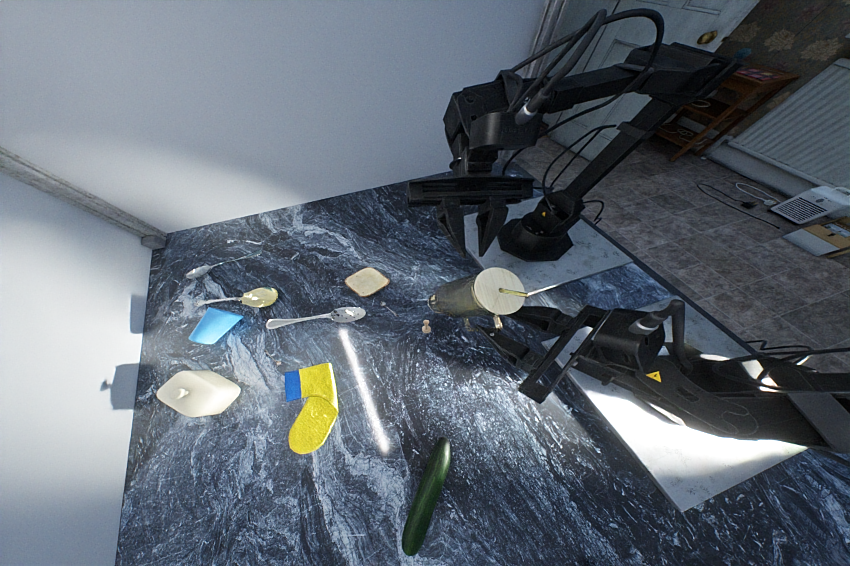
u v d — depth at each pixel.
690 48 0.307
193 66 0.456
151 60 0.433
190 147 0.575
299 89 0.538
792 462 0.428
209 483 0.433
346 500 0.416
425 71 0.583
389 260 0.691
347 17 0.460
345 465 0.442
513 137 0.185
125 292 0.600
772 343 1.259
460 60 0.585
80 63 0.411
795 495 0.404
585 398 0.490
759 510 0.396
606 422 0.461
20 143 0.478
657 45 0.236
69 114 0.462
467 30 0.536
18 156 0.492
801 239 1.566
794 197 1.633
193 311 0.620
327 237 0.745
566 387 0.502
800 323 1.312
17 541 0.316
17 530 0.320
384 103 0.620
